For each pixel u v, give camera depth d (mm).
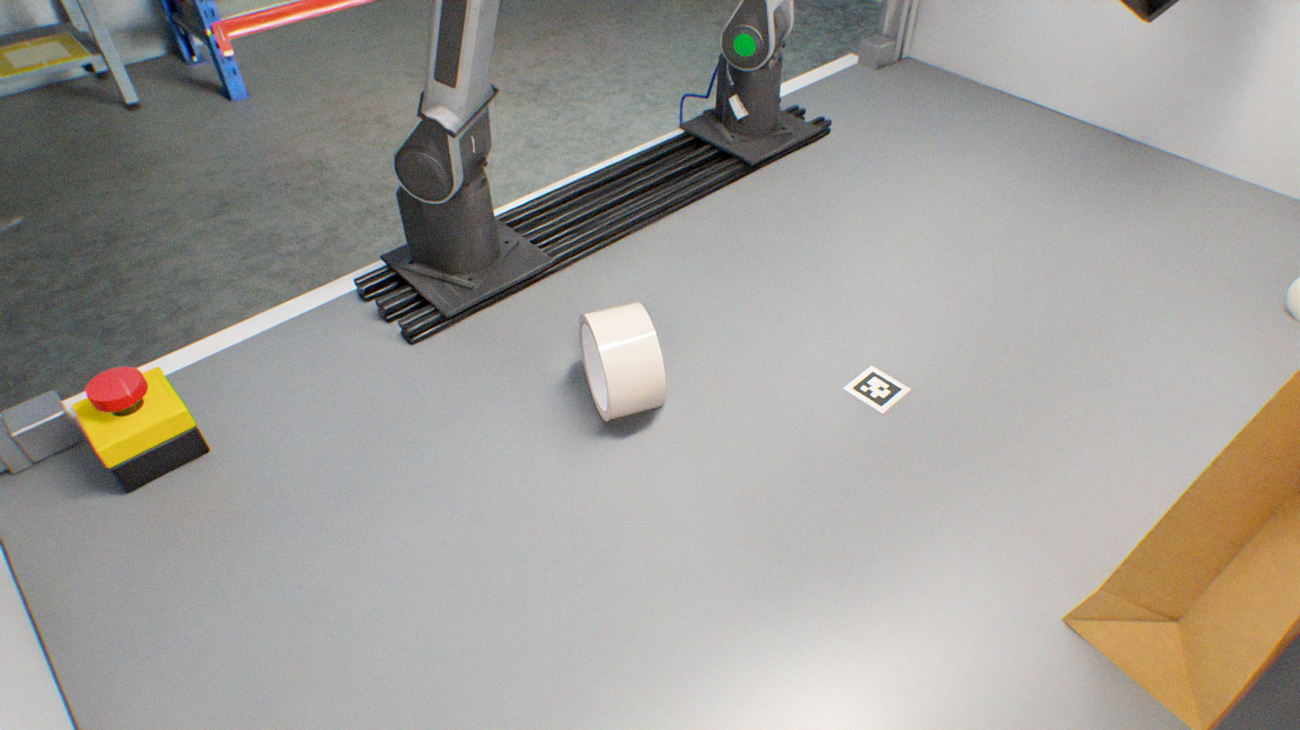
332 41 3267
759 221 955
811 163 1052
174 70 3070
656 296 854
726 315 832
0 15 2793
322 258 2210
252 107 2852
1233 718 536
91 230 2306
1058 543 634
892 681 554
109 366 1904
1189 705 530
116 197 2431
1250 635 477
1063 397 749
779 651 570
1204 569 503
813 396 750
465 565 620
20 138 2688
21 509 657
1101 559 624
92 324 2012
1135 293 860
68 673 558
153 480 678
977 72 1220
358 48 3217
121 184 2484
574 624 585
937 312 837
